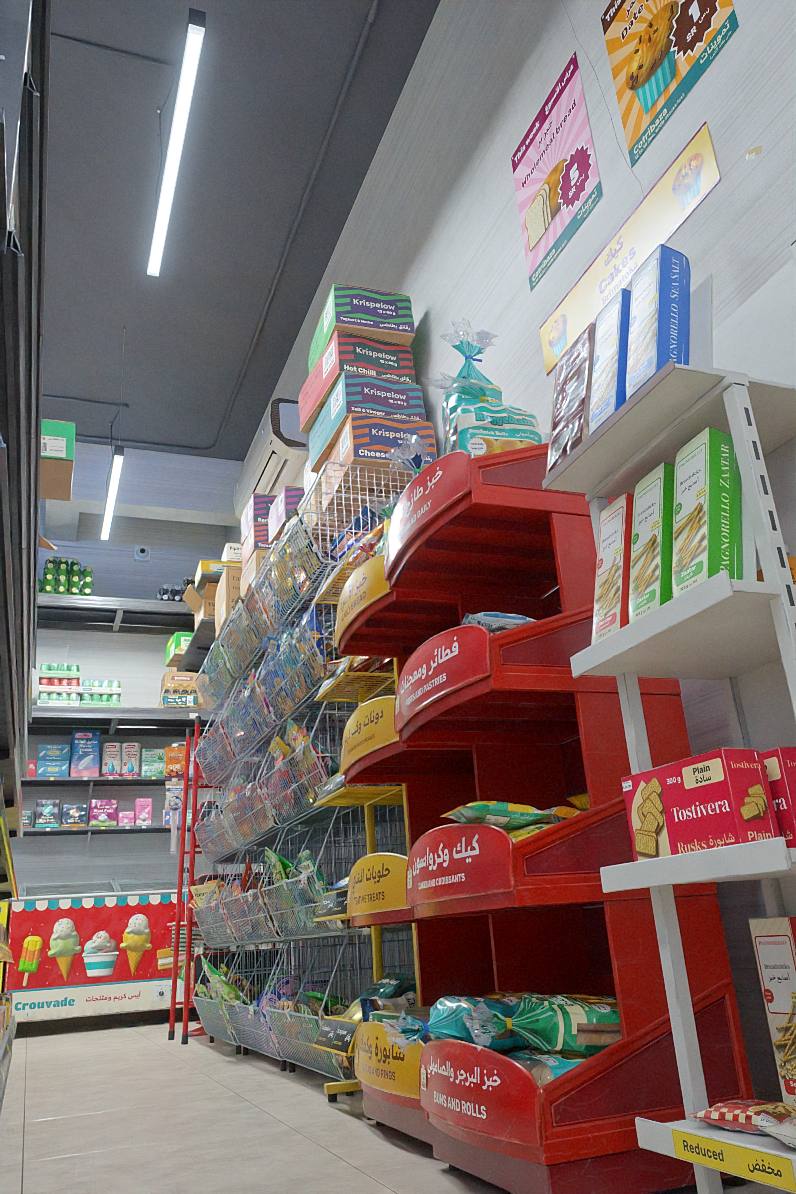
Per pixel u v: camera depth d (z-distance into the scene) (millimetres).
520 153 3025
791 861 966
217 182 4648
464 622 1801
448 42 3709
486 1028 1530
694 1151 1064
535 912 1953
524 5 3075
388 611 2282
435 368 3614
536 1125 1354
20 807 3702
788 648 1082
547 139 2854
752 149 1978
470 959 2387
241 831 3973
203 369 6131
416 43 4001
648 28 2374
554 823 1687
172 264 5178
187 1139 2141
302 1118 2297
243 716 3949
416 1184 1607
